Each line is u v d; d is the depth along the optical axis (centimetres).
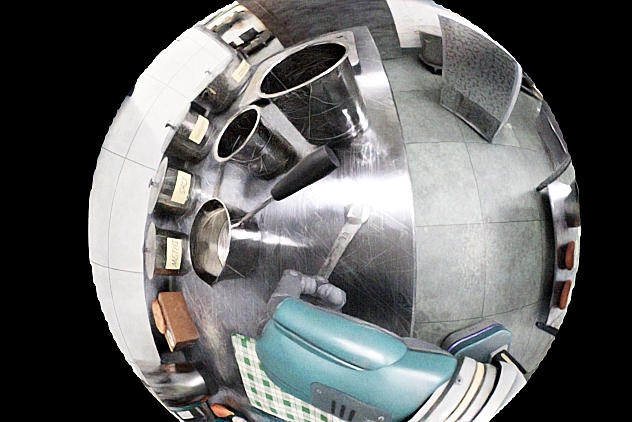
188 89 36.7
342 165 23.2
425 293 89.7
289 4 52.3
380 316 18.5
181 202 30.9
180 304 30.5
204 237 26.4
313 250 22.6
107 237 16.7
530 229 67.9
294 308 7.6
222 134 21.3
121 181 21.3
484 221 83.0
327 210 22.9
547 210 60.8
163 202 26.9
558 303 31.7
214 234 28.3
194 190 33.5
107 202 16.4
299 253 23.2
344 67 13.0
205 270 23.9
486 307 73.9
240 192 29.4
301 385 6.5
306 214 23.8
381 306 18.7
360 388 5.3
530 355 41.3
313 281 12.3
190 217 35.7
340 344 6.3
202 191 35.1
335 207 22.6
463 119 91.5
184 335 25.6
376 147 22.0
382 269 19.4
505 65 22.8
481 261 80.5
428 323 85.6
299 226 23.9
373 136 22.4
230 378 24.6
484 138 87.1
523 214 71.6
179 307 29.7
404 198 19.8
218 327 27.0
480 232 83.2
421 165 101.7
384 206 20.5
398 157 20.8
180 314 28.6
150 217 31.7
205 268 24.3
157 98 25.1
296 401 18.9
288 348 7.0
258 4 40.8
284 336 7.4
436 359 5.3
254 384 21.6
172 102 32.4
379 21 76.7
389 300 18.5
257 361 22.1
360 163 22.4
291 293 9.3
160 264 25.1
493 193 82.3
